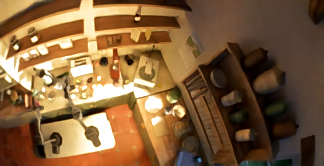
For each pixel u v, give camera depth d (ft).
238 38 2.720
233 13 2.591
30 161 3.723
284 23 1.497
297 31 1.264
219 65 3.469
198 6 3.565
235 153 2.585
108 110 7.236
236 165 2.505
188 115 5.507
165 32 5.210
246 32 2.460
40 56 2.861
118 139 6.775
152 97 5.404
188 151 4.817
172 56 5.804
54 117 4.720
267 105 2.070
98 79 4.727
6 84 2.171
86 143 4.197
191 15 3.987
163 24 4.048
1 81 2.010
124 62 5.619
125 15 3.625
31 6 1.484
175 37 5.212
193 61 4.561
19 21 1.314
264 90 1.991
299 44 1.317
